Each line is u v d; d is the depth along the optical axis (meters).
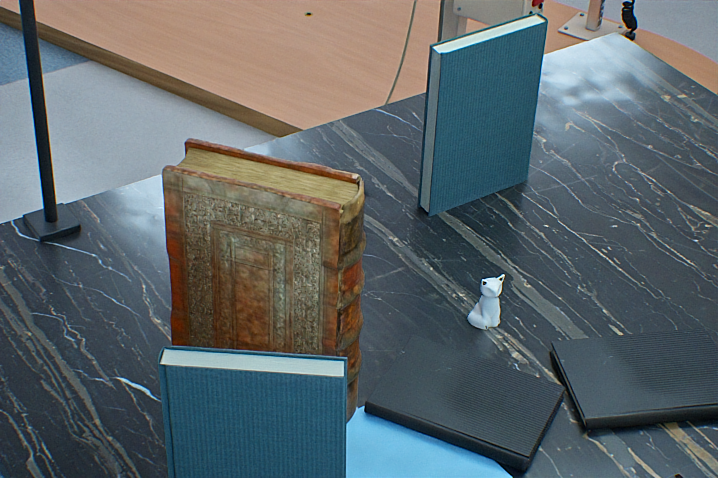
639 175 2.167
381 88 3.656
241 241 1.582
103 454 1.666
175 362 1.408
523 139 2.092
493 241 2.022
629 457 1.693
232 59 3.746
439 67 1.928
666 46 3.885
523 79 2.025
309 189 1.549
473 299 1.916
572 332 1.869
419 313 1.889
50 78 3.731
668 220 2.077
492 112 2.024
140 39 3.810
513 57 1.990
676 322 1.894
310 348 1.636
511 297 1.923
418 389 1.742
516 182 2.134
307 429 1.433
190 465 1.480
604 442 1.711
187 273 1.636
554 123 2.278
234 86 3.638
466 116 1.998
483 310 1.861
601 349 1.816
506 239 2.027
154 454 1.669
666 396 1.752
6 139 3.496
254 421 1.434
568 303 1.917
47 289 1.902
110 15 3.908
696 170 2.183
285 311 1.618
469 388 1.748
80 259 1.956
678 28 4.065
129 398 1.742
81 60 3.811
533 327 1.874
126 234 2.005
